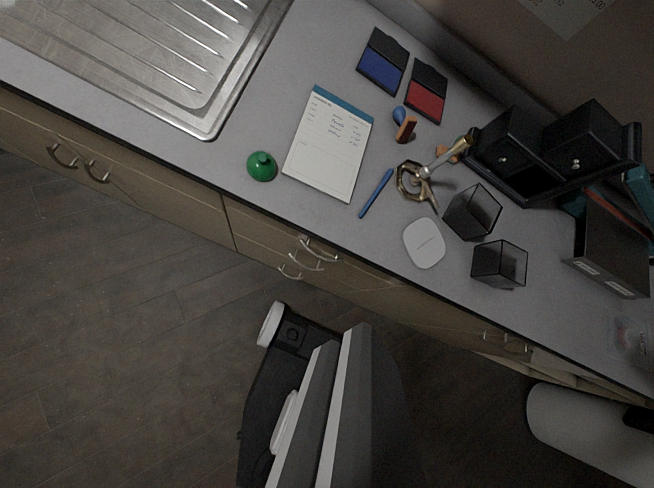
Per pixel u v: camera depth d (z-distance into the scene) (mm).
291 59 555
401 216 577
